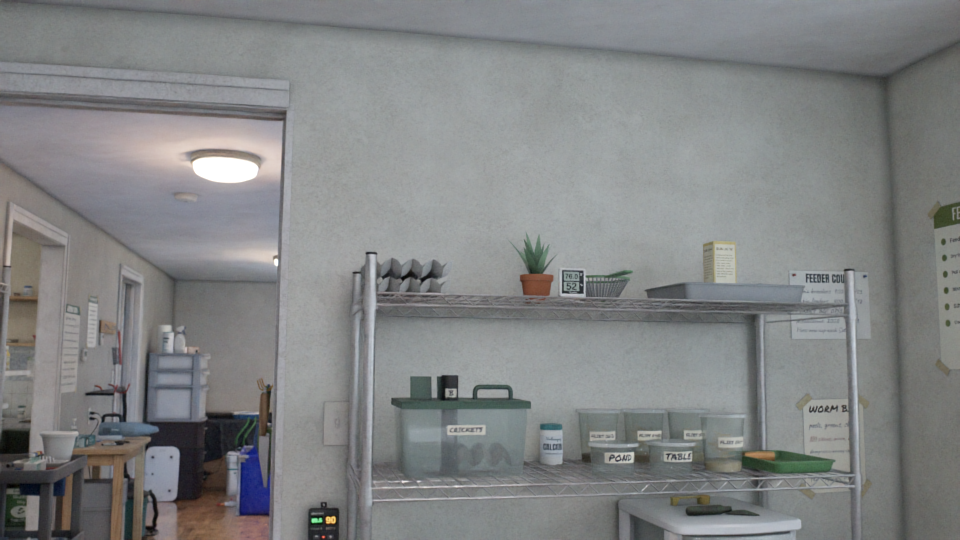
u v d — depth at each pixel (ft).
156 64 7.524
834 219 8.800
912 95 8.690
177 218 18.819
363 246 7.743
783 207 8.688
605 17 7.633
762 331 8.329
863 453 8.583
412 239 7.845
